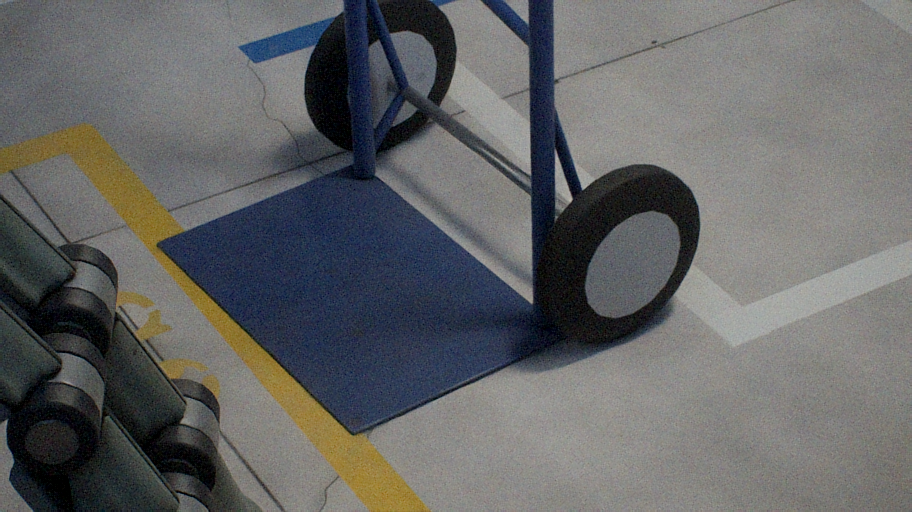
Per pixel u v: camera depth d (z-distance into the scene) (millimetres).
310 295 2610
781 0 3118
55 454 391
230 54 3040
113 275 427
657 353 2524
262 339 2550
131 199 2777
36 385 390
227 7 3136
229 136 2884
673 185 2470
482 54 3025
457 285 2616
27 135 2897
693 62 2998
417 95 2744
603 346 2536
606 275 2462
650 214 2458
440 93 2841
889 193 2754
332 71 2732
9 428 389
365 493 2353
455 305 2587
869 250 2665
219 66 3016
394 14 2744
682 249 2516
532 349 2522
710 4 3114
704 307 2585
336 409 2452
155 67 3018
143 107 2942
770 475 2363
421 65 2800
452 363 2507
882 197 2748
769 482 2355
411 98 2747
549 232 2436
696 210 2511
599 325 2496
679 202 2477
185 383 442
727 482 2356
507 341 2534
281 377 2504
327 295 2609
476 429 2431
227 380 2504
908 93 2927
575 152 2839
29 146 2873
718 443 2404
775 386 2475
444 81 2836
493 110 2915
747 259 2657
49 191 2798
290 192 2771
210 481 431
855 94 2928
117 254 2692
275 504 2345
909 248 2663
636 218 2448
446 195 2772
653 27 3070
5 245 408
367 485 2363
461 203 2758
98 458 398
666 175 2462
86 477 397
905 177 2780
